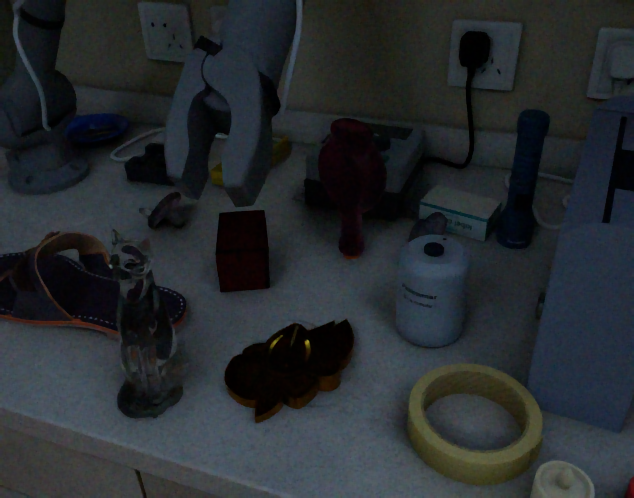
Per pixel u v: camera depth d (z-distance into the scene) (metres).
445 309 0.538
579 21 0.736
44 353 0.574
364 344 0.571
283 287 0.646
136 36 0.959
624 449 0.467
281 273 0.667
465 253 0.537
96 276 0.656
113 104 1.029
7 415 0.526
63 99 0.832
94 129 0.984
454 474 0.446
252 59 0.533
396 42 0.824
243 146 0.507
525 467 0.450
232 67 0.519
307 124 0.922
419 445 0.462
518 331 0.579
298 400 0.504
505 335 0.575
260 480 0.454
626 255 0.404
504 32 0.764
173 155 0.512
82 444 0.507
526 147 0.632
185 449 0.480
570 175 0.824
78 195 0.827
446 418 0.497
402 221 0.747
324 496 0.442
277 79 0.559
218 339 0.583
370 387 0.527
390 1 0.799
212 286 0.651
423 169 0.858
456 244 0.545
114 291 0.627
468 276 0.537
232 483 0.459
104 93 1.024
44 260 0.688
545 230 0.720
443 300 0.532
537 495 0.411
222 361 0.558
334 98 0.898
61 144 0.843
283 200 0.799
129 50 0.977
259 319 0.605
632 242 0.398
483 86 0.806
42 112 0.784
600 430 0.482
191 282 0.658
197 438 0.488
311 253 0.696
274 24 0.544
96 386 0.538
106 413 0.512
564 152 0.811
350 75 0.871
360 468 0.460
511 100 0.812
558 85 0.782
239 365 0.540
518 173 0.651
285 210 0.777
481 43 0.755
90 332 0.597
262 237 0.633
